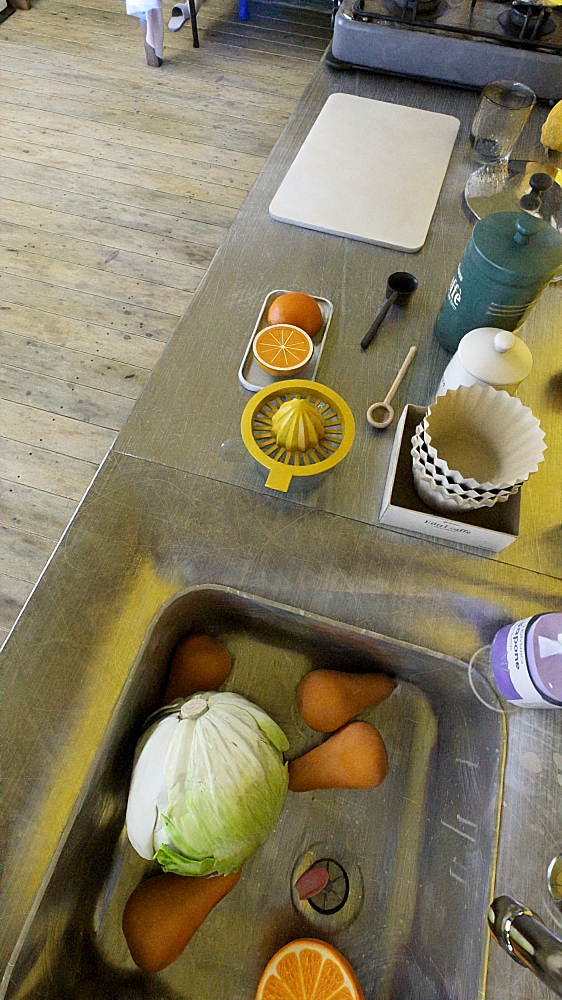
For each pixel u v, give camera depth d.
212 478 0.514
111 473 0.514
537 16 0.824
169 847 0.390
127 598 0.456
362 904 0.479
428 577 0.473
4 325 1.753
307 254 0.672
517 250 0.486
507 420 0.453
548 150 0.800
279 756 0.451
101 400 1.619
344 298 0.637
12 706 0.413
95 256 1.924
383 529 0.494
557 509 0.509
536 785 0.398
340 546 0.485
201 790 0.388
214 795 0.386
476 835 0.405
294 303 0.576
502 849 0.378
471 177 0.745
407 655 0.468
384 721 0.552
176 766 0.396
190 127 2.338
